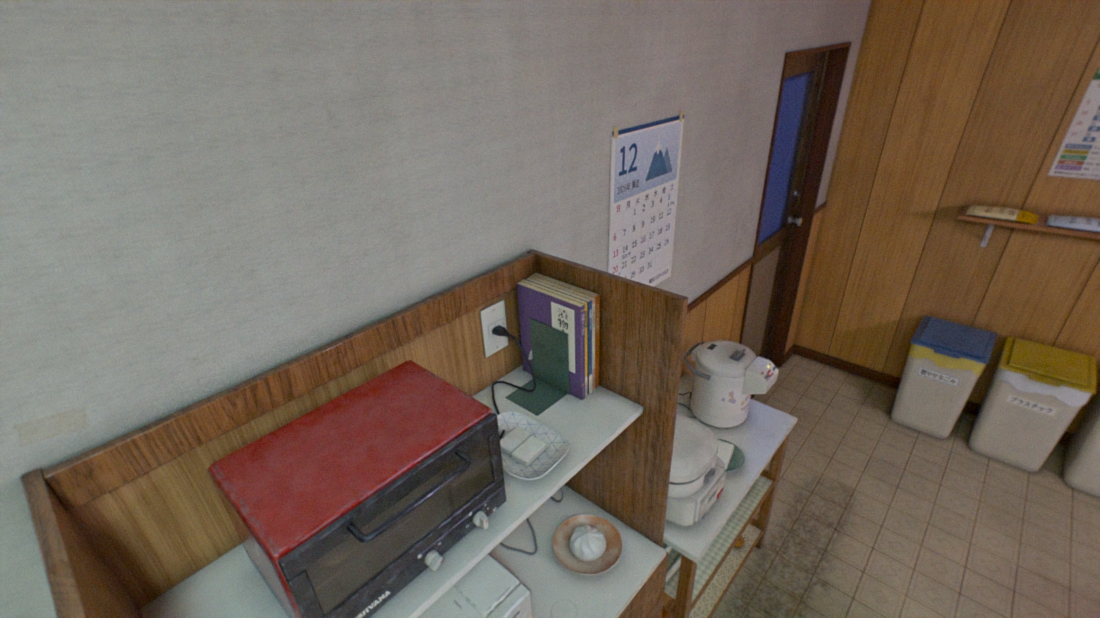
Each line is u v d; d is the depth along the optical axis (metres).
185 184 0.699
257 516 0.673
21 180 0.588
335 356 0.912
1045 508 2.436
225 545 0.885
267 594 0.819
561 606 1.210
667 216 1.710
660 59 1.423
